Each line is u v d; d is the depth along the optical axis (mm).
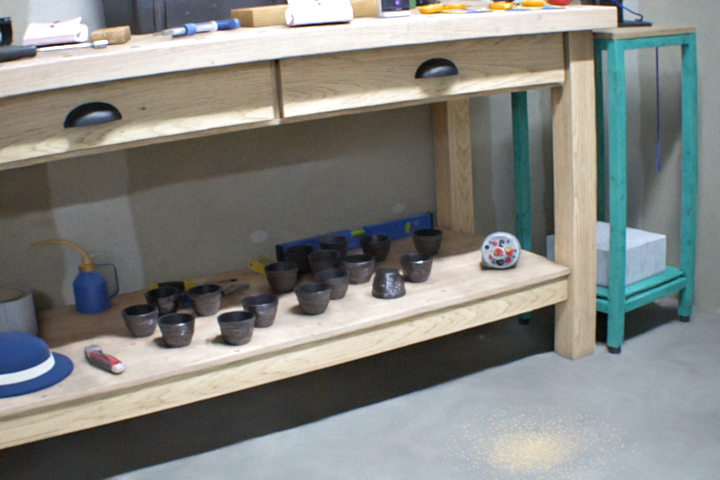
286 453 2045
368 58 1949
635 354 2417
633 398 2179
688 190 2484
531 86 2183
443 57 2035
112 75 1648
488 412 2173
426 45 2008
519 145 2516
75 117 1675
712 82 2484
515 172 2550
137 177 2367
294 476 1947
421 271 2291
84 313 2232
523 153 2523
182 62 1705
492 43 2088
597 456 1937
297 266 2302
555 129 2289
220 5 2123
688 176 2473
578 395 2220
